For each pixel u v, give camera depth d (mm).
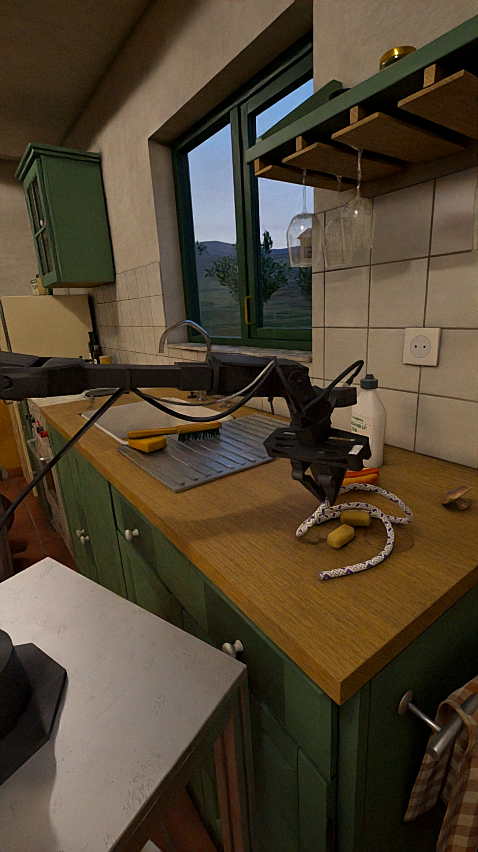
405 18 792
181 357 1875
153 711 468
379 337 983
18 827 368
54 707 470
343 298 1047
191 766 444
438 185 799
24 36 1635
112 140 2008
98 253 2266
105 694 492
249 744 556
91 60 1811
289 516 708
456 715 466
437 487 786
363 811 491
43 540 2342
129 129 1835
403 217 871
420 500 739
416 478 831
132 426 1684
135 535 905
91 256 2248
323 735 461
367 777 477
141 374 410
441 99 549
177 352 1898
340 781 486
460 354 834
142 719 459
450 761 576
